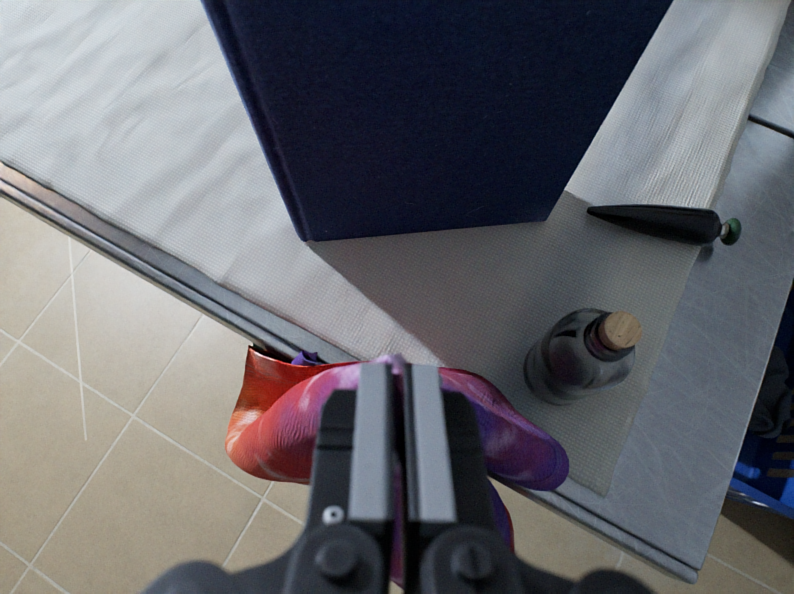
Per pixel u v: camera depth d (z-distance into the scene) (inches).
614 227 13.52
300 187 10.91
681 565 10.91
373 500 3.14
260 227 13.66
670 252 13.28
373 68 7.90
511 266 13.21
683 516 11.22
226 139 14.62
